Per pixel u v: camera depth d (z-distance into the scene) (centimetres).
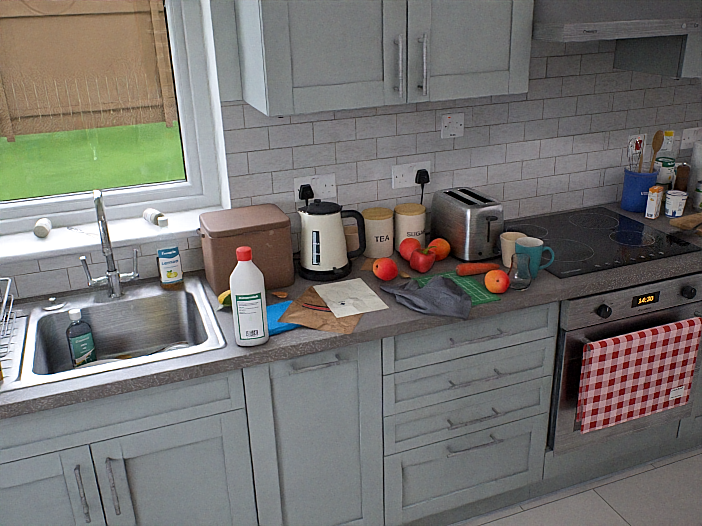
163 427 175.5
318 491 202.6
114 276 203.1
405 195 242.7
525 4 196.9
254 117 213.6
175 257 207.9
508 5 196.0
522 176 257.9
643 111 267.6
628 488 252.5
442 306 191.4
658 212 259.2
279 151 220.4
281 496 198.3
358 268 221.6
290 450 193.6
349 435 199.3
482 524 237.9
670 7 202.8
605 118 262.3
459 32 193.5
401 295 200.1
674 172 275.5
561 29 188.6
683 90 271.1
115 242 209.2
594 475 255.4
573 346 212.4
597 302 209.4
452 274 214.2
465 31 194.0
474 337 203.2
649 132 272.4
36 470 167.1
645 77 262.2
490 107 242.5
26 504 170.2
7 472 164.6
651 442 250.2
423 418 207.3
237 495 191.5
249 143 215.9
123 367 167.4
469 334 202.1
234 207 221.6
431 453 212.6
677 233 236.6
